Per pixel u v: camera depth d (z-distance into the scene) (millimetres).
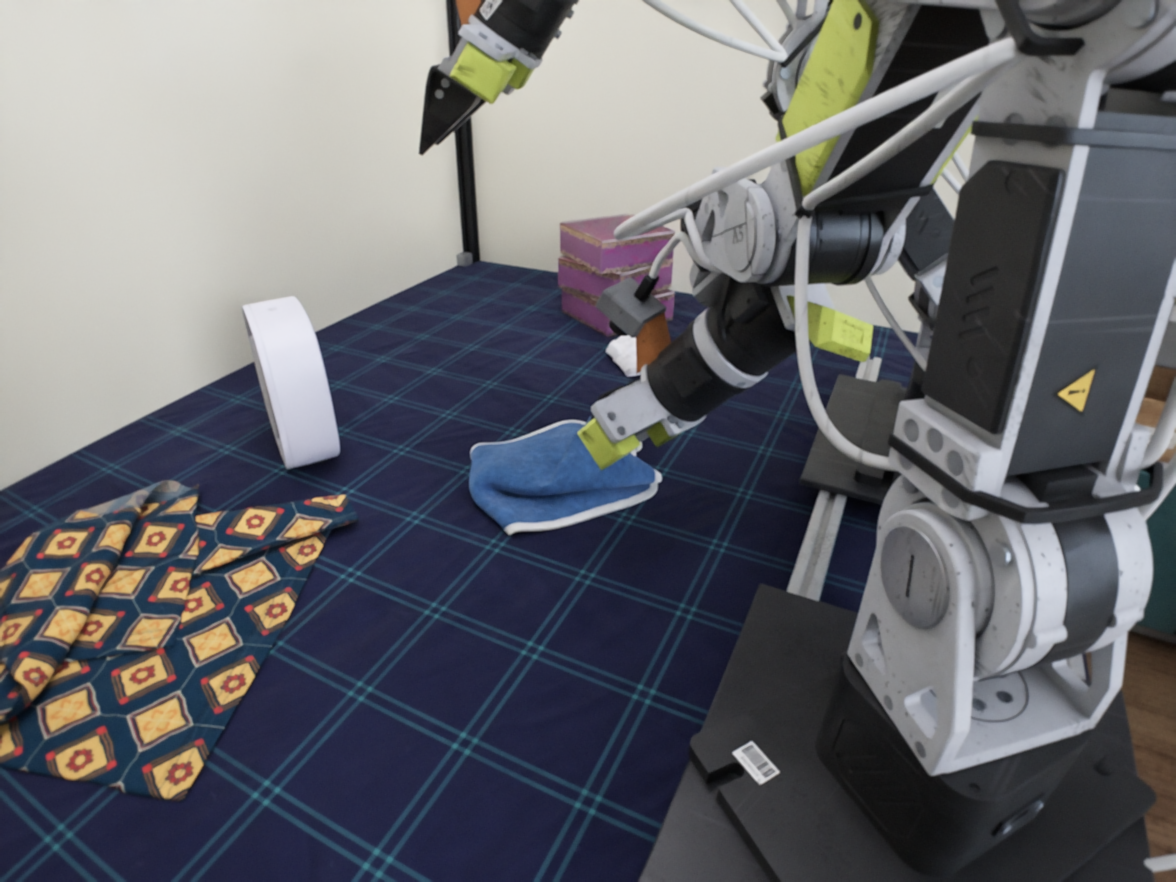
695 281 430
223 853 294
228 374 730
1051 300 183
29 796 310
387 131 860
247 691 374
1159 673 1322
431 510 523
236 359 737
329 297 841
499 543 490
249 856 294
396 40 831
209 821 307
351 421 641
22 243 512
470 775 334
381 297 929
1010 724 242
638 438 477
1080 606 203
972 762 235
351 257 859
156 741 341
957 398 215
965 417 213
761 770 298
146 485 548
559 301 924
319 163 774
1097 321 190
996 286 193
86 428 599
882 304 528
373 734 353
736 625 422
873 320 858
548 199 986
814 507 495
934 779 237
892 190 298
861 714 269
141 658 388
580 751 346
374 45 801
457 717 363
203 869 287
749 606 436
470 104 425
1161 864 256
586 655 402
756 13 754
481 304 914
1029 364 191
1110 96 200
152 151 593
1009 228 186
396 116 867
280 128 713
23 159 496
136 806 311
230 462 579
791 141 196
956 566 213
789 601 403
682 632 417
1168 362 1344
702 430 629
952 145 278
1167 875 968
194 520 490
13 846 287
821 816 279
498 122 963
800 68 403
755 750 307
